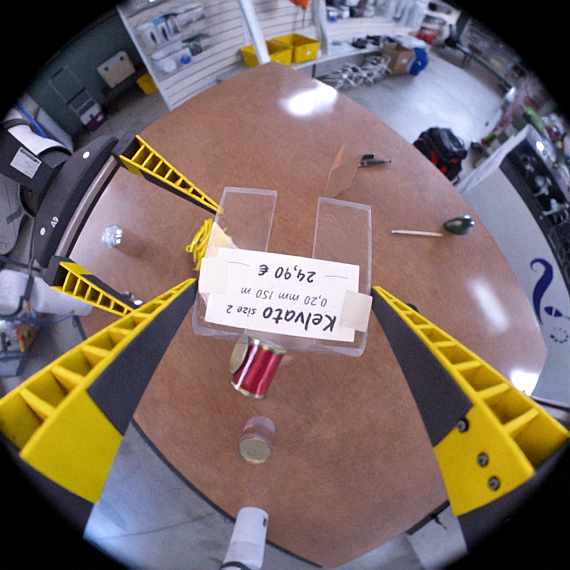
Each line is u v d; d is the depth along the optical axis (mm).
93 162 112
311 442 467
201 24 852
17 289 252
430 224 554
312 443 467
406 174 582
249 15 751
